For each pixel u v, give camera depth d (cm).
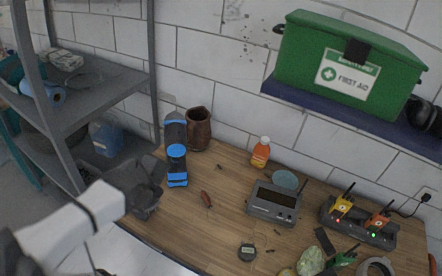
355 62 43.1
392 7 51.2
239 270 64.8
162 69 102.2
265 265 66.8
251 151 107.7
